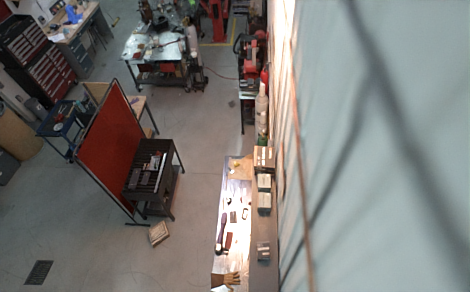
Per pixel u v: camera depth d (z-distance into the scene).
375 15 0.399
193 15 4.532
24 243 3.802
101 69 6.266
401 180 0.325
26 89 4.988
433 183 0.269
